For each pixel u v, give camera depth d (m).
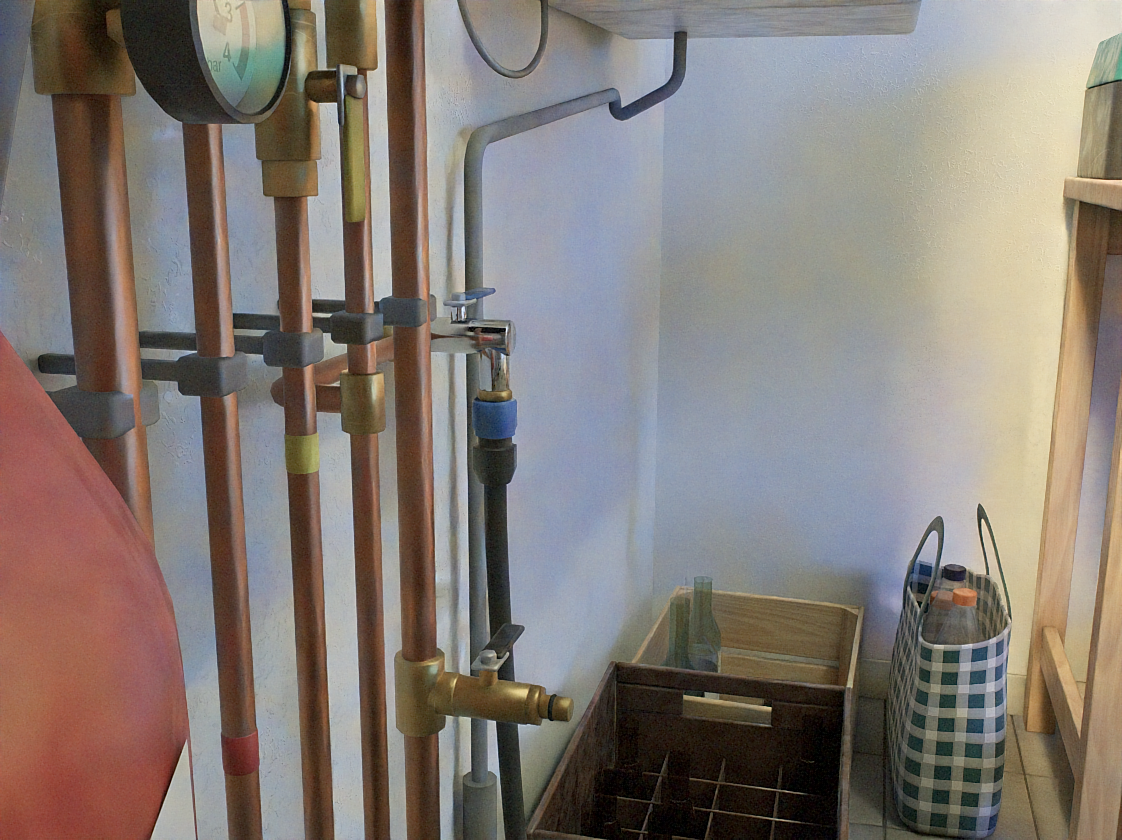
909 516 1.894
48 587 0.110
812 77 1.789
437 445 0.978
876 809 1.635
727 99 1.828
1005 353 1.802
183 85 0.360
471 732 1.061
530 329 1.219
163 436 0.598
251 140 0.662
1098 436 1.793
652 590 2.037
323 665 0.584
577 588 1.495
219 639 0.506
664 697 1.477
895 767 1.618
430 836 0.750
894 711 1.701
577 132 1.351
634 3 1.128
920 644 1.541
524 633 1.270
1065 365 1.725
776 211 1.846
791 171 1.827
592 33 1.389
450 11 0.944
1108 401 1.779
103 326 0.403
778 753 1.458
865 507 1.910
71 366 0.499
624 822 1.384
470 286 0.968
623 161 1.596
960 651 1.519
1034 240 1.757
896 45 1.749
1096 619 1.360
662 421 1.967
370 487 0.631
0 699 0.096
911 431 1.864
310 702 0.584
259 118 0.387
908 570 1.754
